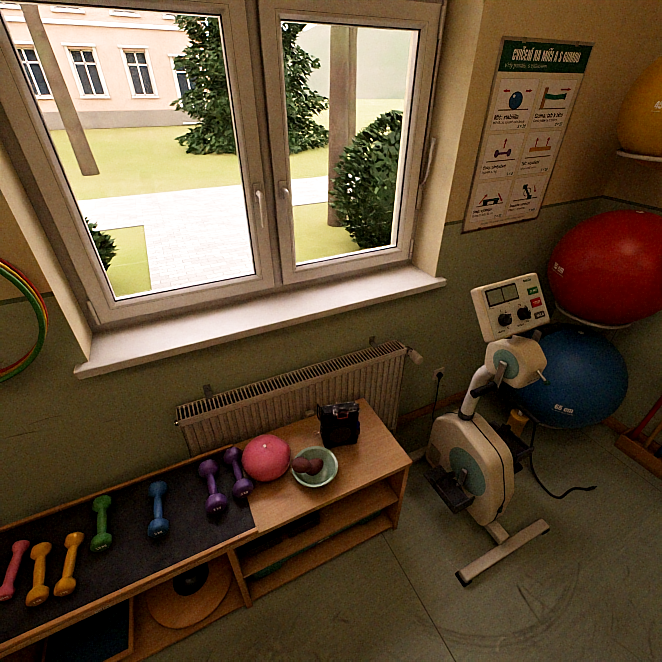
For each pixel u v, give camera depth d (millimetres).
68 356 1173
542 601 1515
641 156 1384
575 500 1886
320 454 1431
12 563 1100
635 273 1483
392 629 1437
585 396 1827
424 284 1686
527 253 1976
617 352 1907
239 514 1262
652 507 1854
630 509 1846
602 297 1578
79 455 1384
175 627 1386
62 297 1127
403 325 1829
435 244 1682
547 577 1589
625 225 1527
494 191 1617
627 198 1903
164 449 1556
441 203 1580
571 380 1838
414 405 2277
